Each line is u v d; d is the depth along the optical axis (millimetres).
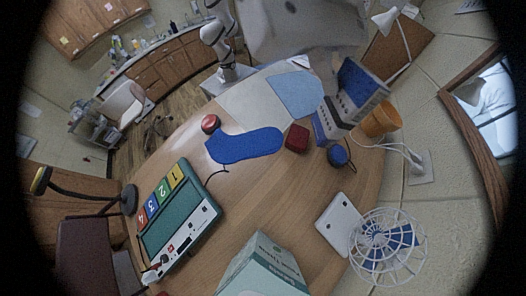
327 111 119
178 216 179
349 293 89
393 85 430
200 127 337
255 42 53
